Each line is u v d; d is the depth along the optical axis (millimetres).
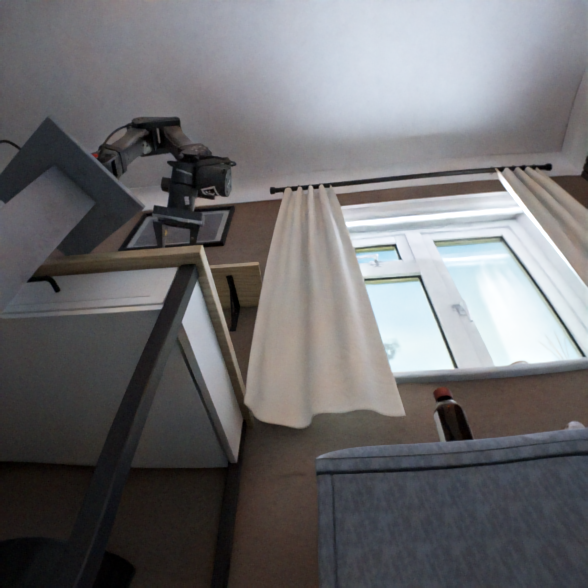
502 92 2049
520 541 467
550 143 2204
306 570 831
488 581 441
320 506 540
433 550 473
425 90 2070
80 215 690
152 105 2159
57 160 691
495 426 1055
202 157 824
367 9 1841
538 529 475
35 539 487
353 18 1870
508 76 1995
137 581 840
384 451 596
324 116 2172
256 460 1062
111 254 770
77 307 689
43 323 694
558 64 1943
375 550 484
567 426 673
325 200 1999
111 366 761
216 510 964
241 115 2181
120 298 696
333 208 2027
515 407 1092
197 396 814
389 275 1947
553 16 1824
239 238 2042
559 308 1637
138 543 908
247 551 877
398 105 2124
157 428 895
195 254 744
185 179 821
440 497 528
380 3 1821
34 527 959
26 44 1957
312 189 2142
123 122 2219
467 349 1504
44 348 737
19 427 933
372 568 466
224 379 923
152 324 686
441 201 2145
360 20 1875
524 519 486
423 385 1193
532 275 1844
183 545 899
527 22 1836
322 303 1381
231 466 978
